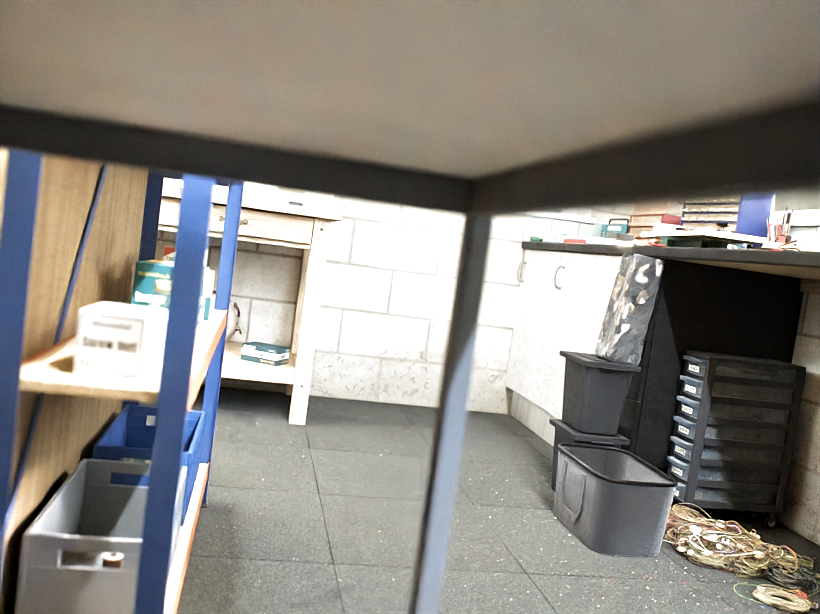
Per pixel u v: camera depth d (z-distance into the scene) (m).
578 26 0.261
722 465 2.489
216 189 3.077
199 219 0.967
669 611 1.805
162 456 0.985
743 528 2.401
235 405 3.313
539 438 3.475
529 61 0.315
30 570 1.102
